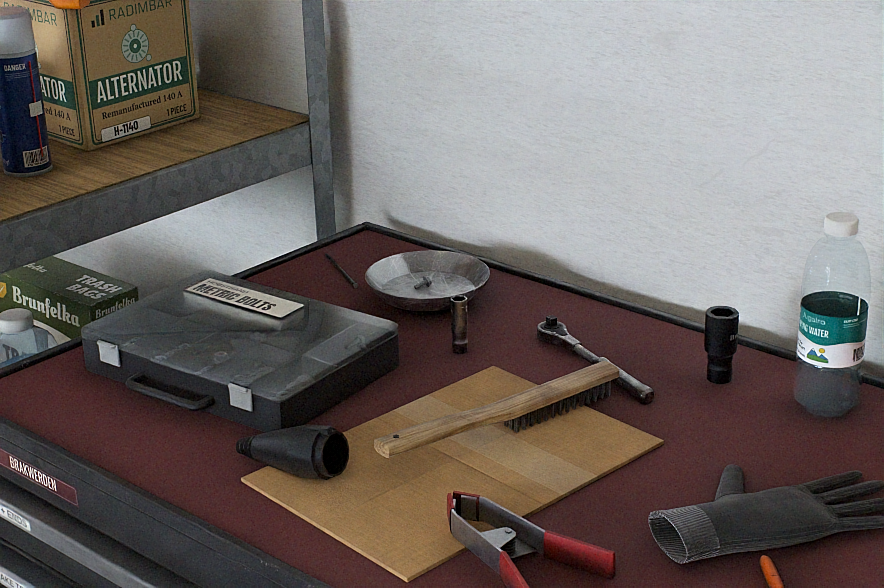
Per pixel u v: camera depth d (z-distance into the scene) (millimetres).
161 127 2028
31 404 1618
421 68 1976
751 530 1313
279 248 2290
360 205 2138
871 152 1585
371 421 1555
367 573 1313
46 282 2289
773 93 1640
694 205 1755
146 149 1953
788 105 1632
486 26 1880
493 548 1298
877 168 1586
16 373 1688
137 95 1986
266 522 1392
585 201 1862
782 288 1711
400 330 1765
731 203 1721
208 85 2280
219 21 2216
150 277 2543
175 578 1431
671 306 1825
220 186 1950
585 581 1294
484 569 1314
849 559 1315
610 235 1853
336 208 2174
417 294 1820
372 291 1871
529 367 1669
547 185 1895
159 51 1996
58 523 1525
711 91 1691
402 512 1394
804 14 1586
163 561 1439
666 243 1800
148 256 2528
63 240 1788
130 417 1586
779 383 1619
